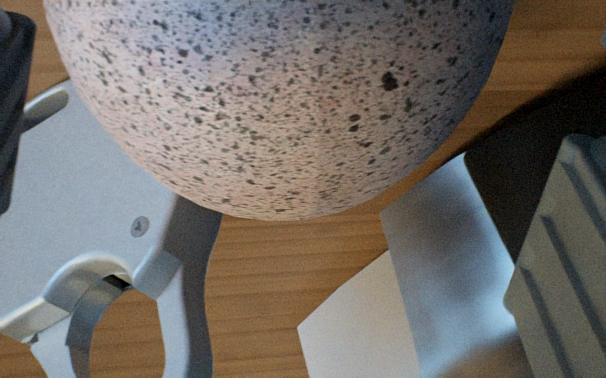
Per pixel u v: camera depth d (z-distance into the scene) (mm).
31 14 190
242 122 131
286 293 278
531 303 109
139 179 184
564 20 220
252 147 134
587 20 221
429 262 237
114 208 184
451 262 233
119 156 188
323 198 147
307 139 133
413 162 149
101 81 137
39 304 184
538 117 225
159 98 132
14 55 98
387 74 129
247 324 286
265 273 269
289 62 125
